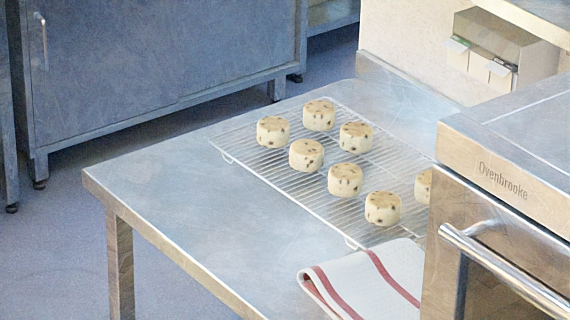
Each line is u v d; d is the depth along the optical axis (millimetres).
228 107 4995
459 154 2001
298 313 2524
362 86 3223
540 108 2049
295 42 4879
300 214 2785
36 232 4329
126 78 4478
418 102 3116
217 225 2746
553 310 1843
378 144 3014
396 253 2613
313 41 5433
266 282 2598
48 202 4467
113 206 2838
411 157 2974
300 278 2588
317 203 2819
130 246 2974
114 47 4401
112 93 4470
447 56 3036
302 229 2743
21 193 4506
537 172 1904
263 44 4793
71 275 4153
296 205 2812
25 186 4540
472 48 2803
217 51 4685
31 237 4307
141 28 4432
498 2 2482
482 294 2177
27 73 4247
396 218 2723
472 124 2006
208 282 2629
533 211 1917
